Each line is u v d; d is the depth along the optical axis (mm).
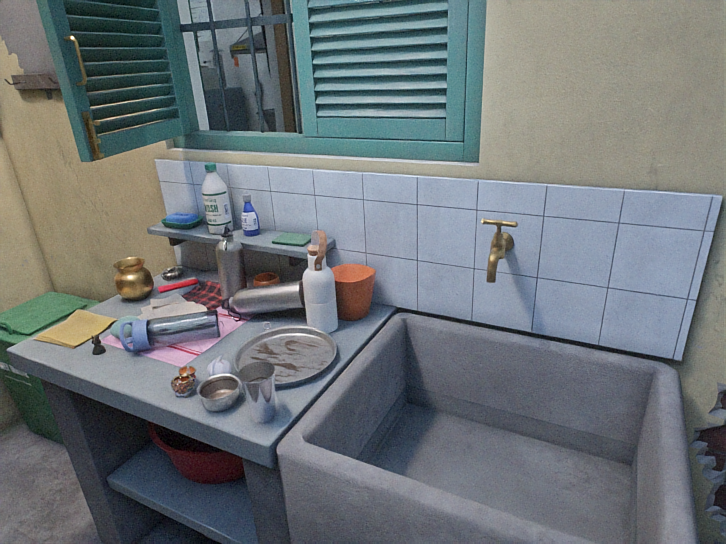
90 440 1371
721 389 1080
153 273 1843
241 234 1446
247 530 1250
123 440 1471
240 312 1326
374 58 1188
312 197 1361
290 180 1373
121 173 1709
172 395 1056
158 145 1576
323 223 1378
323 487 876
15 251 2053
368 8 1159
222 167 1468
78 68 1098
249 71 4912
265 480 1023
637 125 963
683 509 741
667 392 988
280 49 3456
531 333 1235
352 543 901
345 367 1144
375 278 1369
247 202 1395
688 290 1019
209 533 1271
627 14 904
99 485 1425
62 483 1828
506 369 1227
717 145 917
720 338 1042
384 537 851
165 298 1478
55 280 2183
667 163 964
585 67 965
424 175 1204
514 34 999
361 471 839
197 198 1565
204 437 992
